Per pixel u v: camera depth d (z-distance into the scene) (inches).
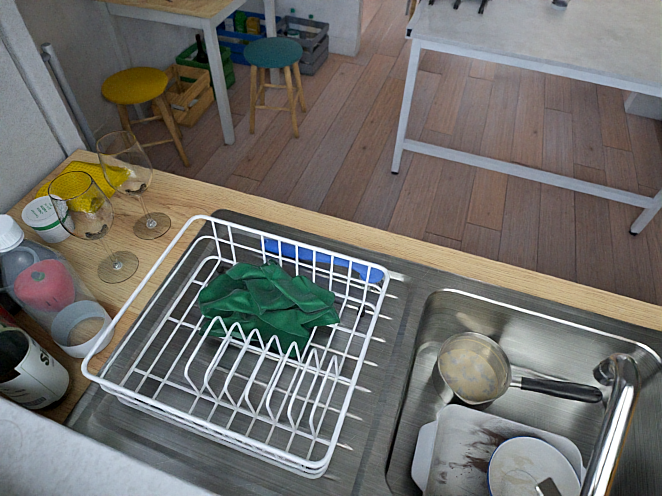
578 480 26.19
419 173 92.99
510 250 80.02
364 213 85.13
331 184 90.17
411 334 28.16
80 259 31.49
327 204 86.47
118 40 86.40
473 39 68.16
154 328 28.08
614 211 87.20
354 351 27.59
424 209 86.20
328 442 23.22
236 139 99.06
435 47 69.76
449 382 32.98
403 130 83.57
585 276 76.59
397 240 33.31
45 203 31.46
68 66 81.56
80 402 24.75
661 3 81.63
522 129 104.20
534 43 68.03
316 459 23.48
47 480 16.70
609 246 81.19
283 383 26.16
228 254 32.29
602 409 31.95
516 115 107.92
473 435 30.47
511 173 82.40
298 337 26.90
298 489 22.52
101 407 24.72
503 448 28.09
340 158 95.53
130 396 21.90
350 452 23.75
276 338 24.36
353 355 27.30
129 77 82.02
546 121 106.68
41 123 35.65
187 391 24.82
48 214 30.77
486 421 29.94
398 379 26.21
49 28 75.39
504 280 31.14
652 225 84.98
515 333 31.42
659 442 25.31
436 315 32.61
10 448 17.39
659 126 107.08
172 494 16.57
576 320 29.04
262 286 28.20
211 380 26.16
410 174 92.72
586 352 30.30
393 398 25.47
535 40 68.73
